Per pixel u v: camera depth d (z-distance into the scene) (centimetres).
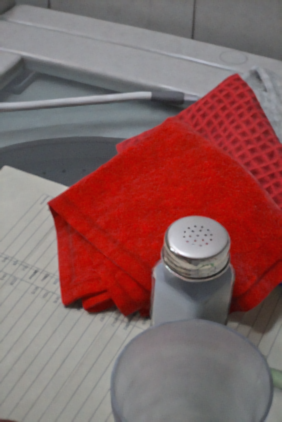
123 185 46.4
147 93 60.1
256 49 69.9
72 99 59.7
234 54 67.0
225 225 42.0
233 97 47.8
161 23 72.5
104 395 38.3
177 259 34.4
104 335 41.5
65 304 42.9
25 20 71.9
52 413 37.2
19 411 37.2
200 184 43.7
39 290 44.1
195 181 44.0
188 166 44.8
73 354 40.4
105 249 43.9
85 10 75.6
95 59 65.3
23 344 40.8
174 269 35.1
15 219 49.1
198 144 45.5
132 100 60.3
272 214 42.5
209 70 64.2
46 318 42.4
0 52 66.3
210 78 63.1
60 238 47.2
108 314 42.8
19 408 37.4
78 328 41.9
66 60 65.1
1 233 48.0
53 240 47.6
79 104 59.9
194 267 34.3
